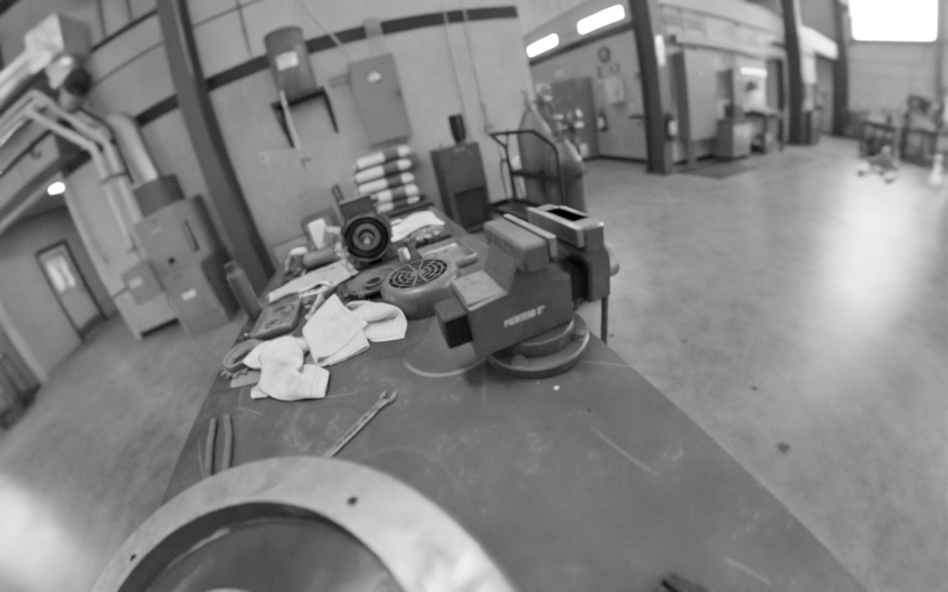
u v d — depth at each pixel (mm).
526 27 8342
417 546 182
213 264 3001
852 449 666
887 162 2834
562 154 1627
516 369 426
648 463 277
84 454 1485
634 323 1731
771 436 897
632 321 1750
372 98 3157
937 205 1642
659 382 1327
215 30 2392
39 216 3500
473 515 278
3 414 1940
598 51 5124
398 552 179
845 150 4651
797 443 818
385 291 641
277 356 525
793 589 120
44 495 1069
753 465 841
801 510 621
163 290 2698
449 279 631
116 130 2113
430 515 201
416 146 3656
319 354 555
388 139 3395
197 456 395
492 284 414
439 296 618
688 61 3846
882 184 2558
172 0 1824
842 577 102
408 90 3355
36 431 1794
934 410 515
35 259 3354
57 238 4006
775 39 4376
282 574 184
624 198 3753
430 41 3174
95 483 1237
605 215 3347
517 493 290
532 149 1820
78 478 1261
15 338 2512
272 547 206
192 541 200
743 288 1707
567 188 1690
